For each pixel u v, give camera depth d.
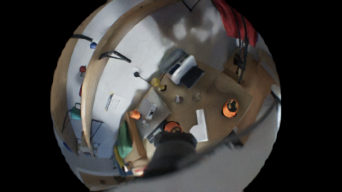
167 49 0.449
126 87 0.502
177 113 0.384
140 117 0.502
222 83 0.271
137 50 0.365
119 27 0.091
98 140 0.676
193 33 0.404
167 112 0.376
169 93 0.460
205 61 0.694
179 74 0.351
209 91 0.307
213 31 0.413
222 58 0.792
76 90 0.234
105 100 0.460
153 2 0.053
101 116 0.516
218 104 0.265
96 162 0.844
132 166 0.482
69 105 0.208
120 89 0.484
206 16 0.256
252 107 0.529
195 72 0.332
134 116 0.475
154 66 0.503
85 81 0.115
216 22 0.308
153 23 0.266
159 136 0.176
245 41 0.099
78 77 0.207
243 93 0.191
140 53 0.389
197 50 0.550
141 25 0.249
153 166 0.060
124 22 0.086
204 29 0.386
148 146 0.437
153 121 0.419
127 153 0.418
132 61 0.400
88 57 0.195
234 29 0.207
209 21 0.307
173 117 0.392
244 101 0.183
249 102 0.163
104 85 0.389
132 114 0.462
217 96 0.276
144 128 0.451
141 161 0.431
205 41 0.497
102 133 0.646
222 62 0.861
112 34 0.092
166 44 0.417
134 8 0.052
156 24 0.278
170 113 0.395
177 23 0.308
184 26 0.339
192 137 0.165
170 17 0.257
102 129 0.611
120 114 0.633
